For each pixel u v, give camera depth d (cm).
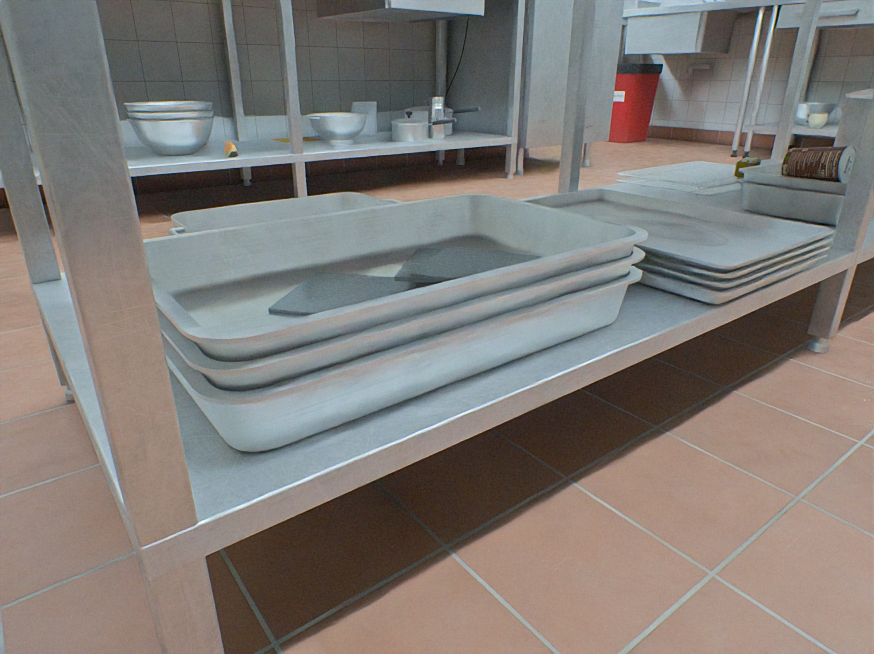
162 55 243.5
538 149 413.8
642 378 102.2
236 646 54.1
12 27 26.5
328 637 55.0
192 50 249.6
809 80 393.3
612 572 62.3
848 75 375.6
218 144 253.7
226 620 56.6
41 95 27.8
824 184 119.3
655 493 74.1
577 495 73.7
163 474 37.6
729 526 68.7
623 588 60.4
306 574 61.9
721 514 70.6
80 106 28.9
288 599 58.9
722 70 435.8
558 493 74.0
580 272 62.8
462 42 310.9
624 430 87.2
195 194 254.7
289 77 213.6
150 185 255.2
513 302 58.9
